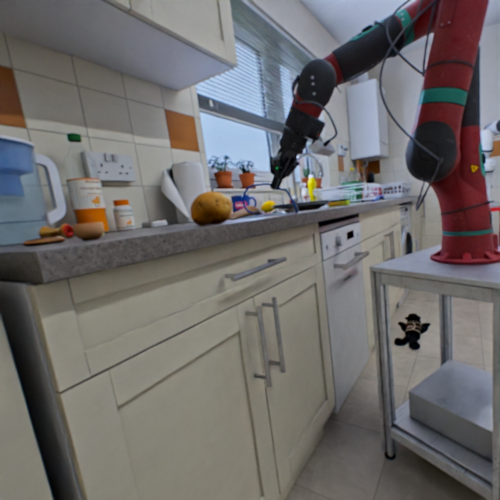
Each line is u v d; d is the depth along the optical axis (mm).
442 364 1290
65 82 882
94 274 413
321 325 1048
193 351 560
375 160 3460
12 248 472
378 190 2825
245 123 1630
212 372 611
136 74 1047
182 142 1243
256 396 724
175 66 1020
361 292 1439
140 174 1082
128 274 454
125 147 1034
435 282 794
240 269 690
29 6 683
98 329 424
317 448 1139
